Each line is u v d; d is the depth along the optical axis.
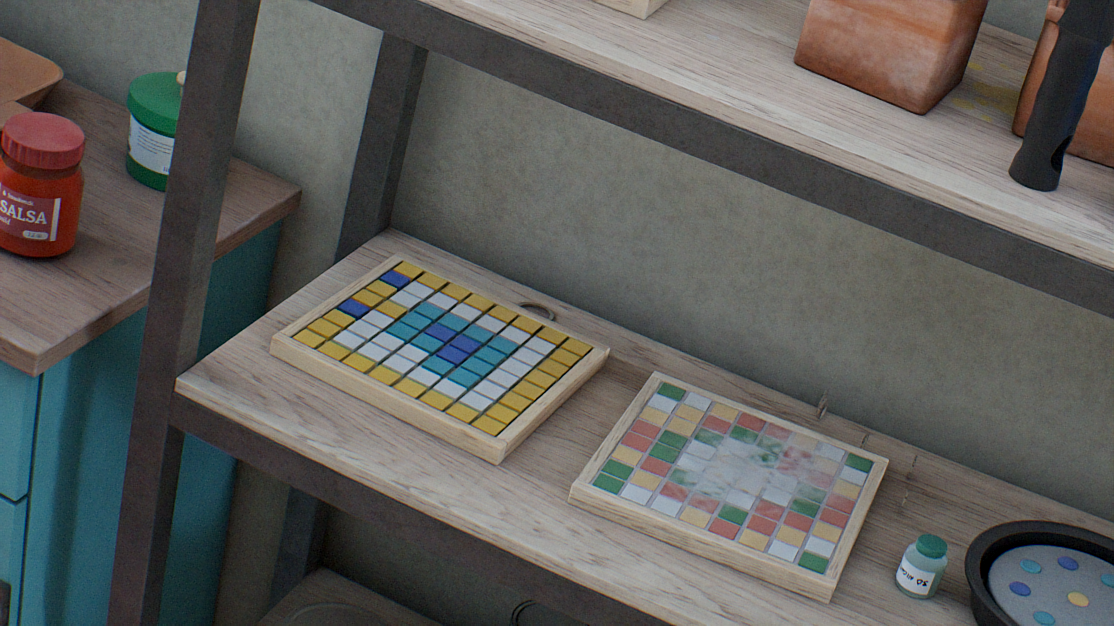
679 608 1.287
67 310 1.398
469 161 1.660
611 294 1.649
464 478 1.360
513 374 1.484
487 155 1.653
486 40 1.220
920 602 1.370
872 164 1.165
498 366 1.495
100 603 1.596
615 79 1.202
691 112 1.190
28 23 1.773
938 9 1.234
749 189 1.589
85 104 1.720
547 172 1.640
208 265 1.358
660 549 1.347
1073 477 1.564
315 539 1.771
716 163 1.193
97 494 1.529
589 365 1.528
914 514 1.482
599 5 1.281
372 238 1.653
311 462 1.342
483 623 1.776
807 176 1.177
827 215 1.574
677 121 1.194
